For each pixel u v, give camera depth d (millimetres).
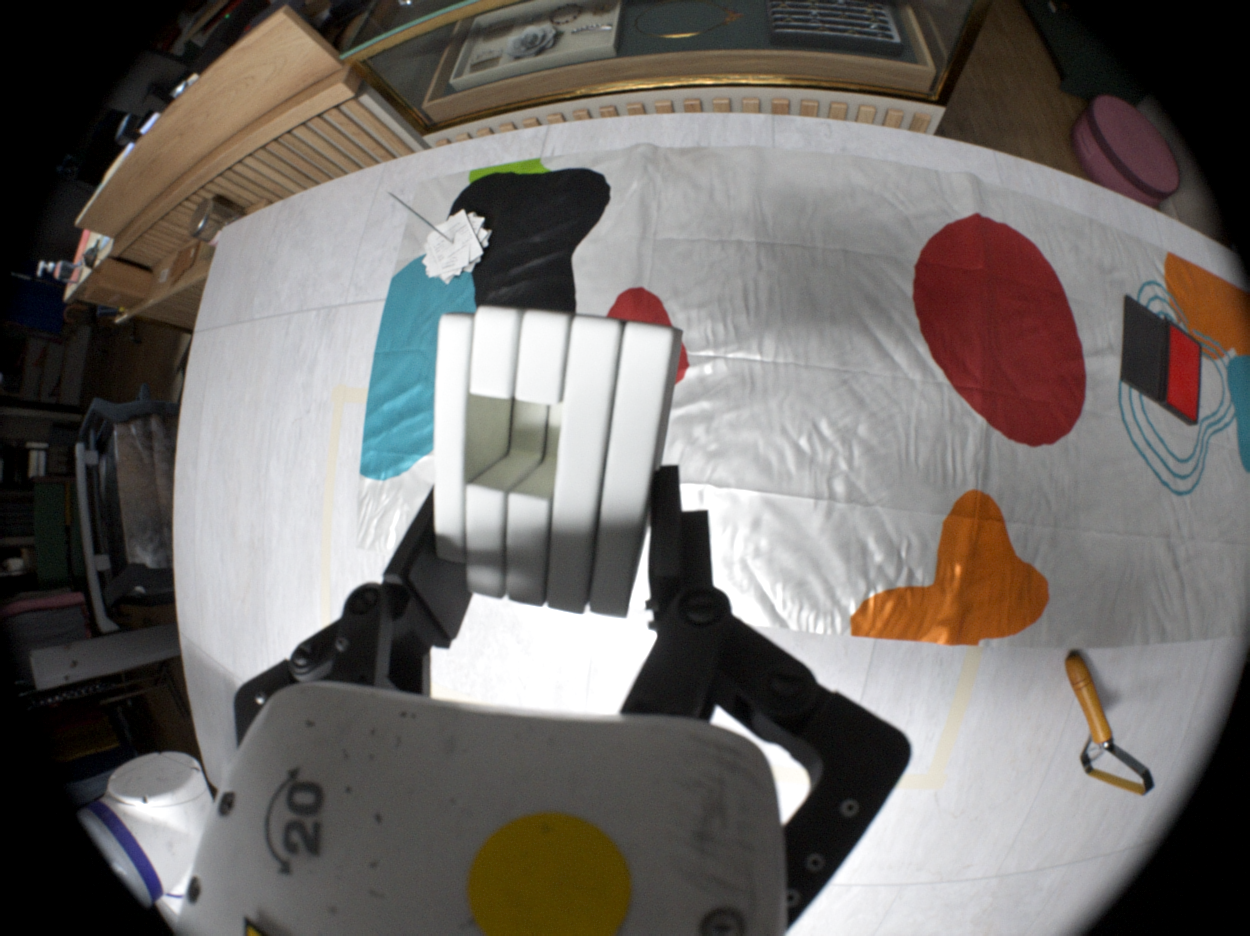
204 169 583
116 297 888
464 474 105
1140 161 721
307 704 66
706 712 88
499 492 104
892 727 65
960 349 368
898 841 359
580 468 101
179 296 1286
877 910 355
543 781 54
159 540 929
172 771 359
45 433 2564
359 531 519
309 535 544
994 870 321
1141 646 296
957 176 361
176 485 661
